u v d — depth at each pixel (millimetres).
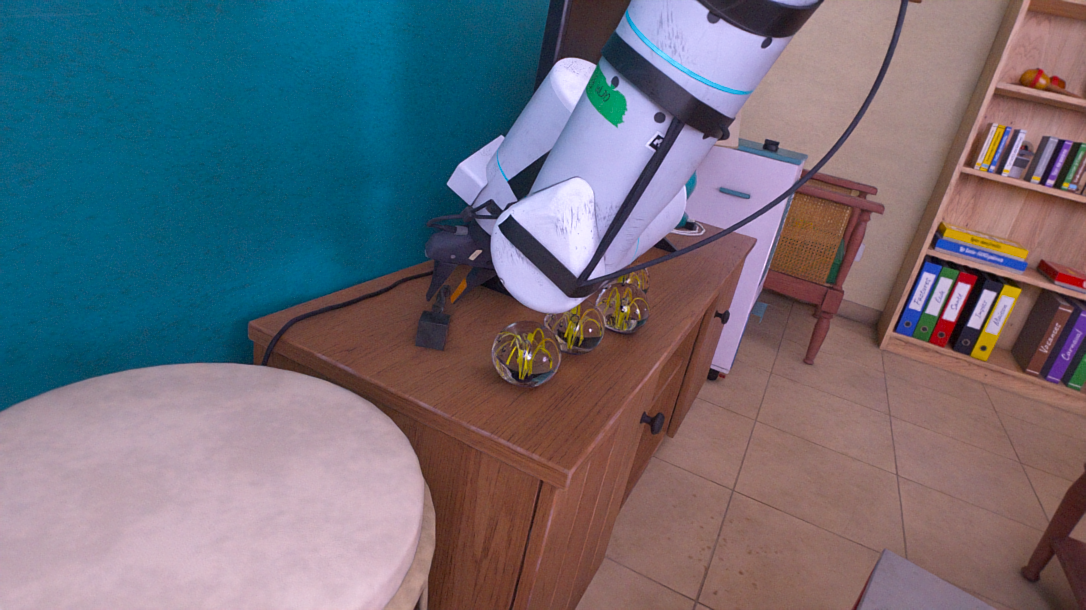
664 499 1405
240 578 307
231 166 651
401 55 832
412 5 818
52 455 355
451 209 1076
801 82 2790
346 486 384
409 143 911
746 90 406
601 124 433
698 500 1425
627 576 1166
